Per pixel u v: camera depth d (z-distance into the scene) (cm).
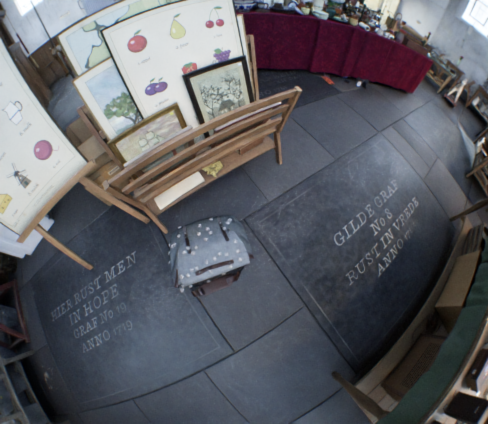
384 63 154.4
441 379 27.3
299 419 74.8
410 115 172.6
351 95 175.7
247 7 107.9
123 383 81.1
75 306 98.1
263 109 82.8
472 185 137.7
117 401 74.4
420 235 116.6
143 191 82.9
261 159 138.6
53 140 48.9
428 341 63.0
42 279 102.7
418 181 134.8
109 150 78.8
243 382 86.7
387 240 116.0
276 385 85.6
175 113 82.7
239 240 112.0
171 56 61.9
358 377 83.6
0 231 70.5
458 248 92.4
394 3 207.6
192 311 102.2
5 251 79.9
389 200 127.3
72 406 63.3
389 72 164.6
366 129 154.7
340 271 109.7
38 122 39.5
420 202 127.0
